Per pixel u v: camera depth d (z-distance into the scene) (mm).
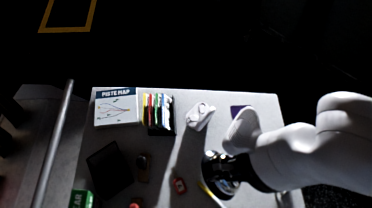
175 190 769
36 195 1218
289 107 1629
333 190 1409
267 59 1804
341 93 419
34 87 1635
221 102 873
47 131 1624
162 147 830
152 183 786
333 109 406
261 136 529
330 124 397
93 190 803
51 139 1333
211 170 593
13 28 2339
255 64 1797
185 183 774
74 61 2043
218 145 810
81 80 1944
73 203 689
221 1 1745
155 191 776
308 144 449
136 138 856
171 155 815
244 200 736
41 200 1214
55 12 2360
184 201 754
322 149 388
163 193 770
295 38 1670
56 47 2146
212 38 1952
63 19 2299
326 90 1652
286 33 1661
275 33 1726
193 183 771
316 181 442
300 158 426
